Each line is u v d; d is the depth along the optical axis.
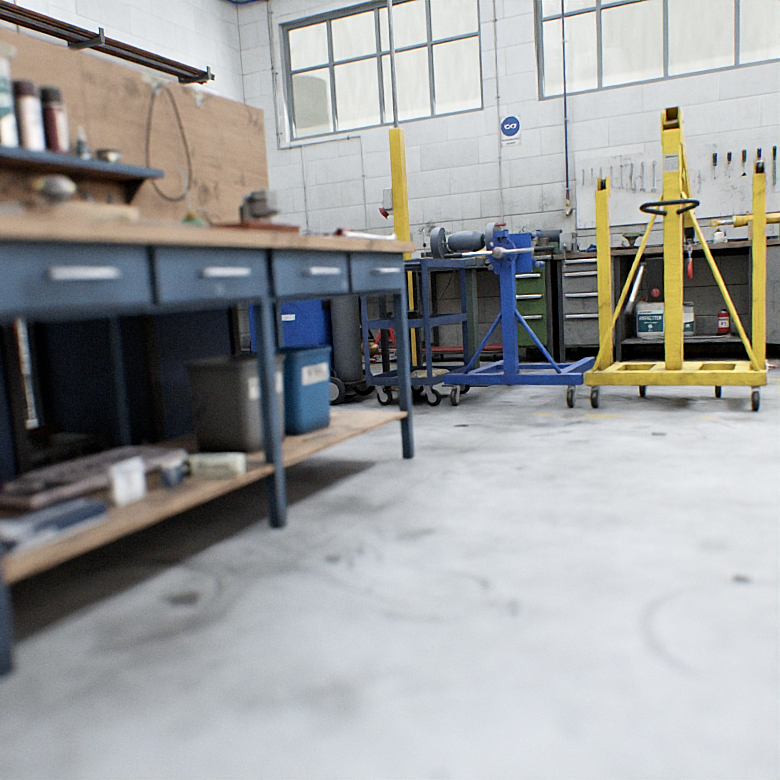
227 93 7.966
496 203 7.174
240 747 1.197
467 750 1.155
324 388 2.838
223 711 1.304
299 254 2.345
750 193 6.219
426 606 1.684
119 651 1.552
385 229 7.713
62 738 1.250
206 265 1.955
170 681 1.417
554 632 1.524
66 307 1.564
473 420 3.946
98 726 1.280
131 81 2.598
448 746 1.168
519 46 6.876
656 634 1.491
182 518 2.475
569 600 1.672
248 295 2.115
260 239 2.130
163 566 2.036
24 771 1.167
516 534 2.128
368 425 2.843
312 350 2.734
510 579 1.809
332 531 2.250
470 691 1.322
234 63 8.066
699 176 6.366
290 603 1.743
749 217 5.622
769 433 3.230
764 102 6.102
